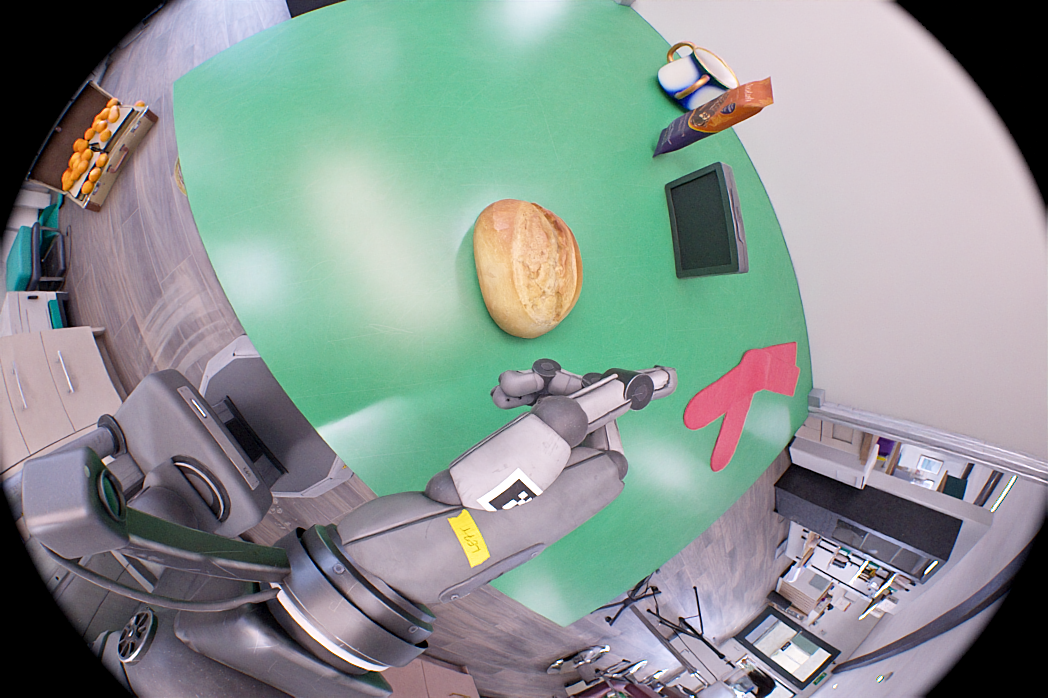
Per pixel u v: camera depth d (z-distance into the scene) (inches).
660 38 12.47
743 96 7.43
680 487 17.92
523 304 9.76
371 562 2.71
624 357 14.65
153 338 24.30
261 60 5.77
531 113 11.19
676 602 74.89
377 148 9.51
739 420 18.77
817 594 92.64
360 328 10.67
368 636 2.02
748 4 5.37
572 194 12.52
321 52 6.98
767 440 21.19
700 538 68.56
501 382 5.77
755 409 19.58
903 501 40.39
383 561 2.73
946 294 7.93
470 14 8.64
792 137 12.28
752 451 20.52
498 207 9.57
